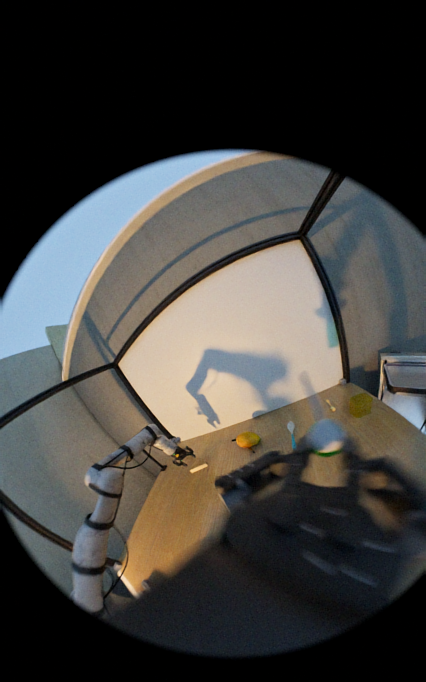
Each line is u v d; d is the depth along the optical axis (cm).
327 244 29.7
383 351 58.6
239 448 74.2
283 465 8.4
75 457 82.5
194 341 69.0
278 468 8.6
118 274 43.4
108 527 14.2
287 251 35.2
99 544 9.3
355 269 33.9
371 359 64.9
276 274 44.2
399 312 36.7
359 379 75.4
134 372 83.1
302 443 10.3
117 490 21.7
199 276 45.3
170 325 63.9
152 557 27.6
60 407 78.5
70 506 48.4
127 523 101.8
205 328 64.5
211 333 65.9
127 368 81.5
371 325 51.8
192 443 106.2
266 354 69.6
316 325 55.9
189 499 55.6
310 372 71.5
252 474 7.6
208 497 52.8
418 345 41.6
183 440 118.8
